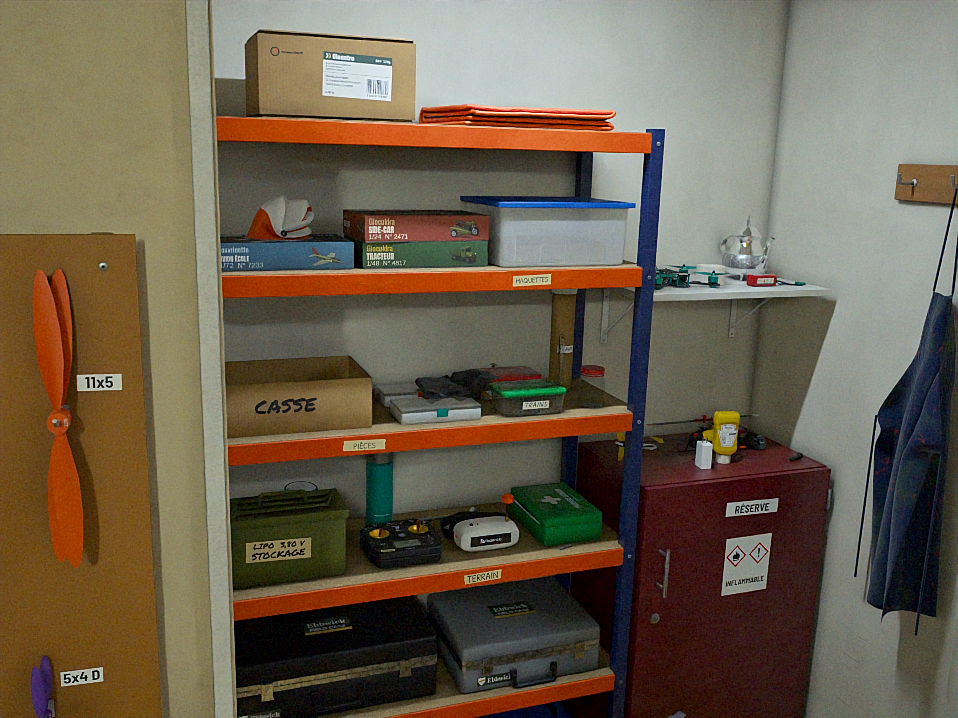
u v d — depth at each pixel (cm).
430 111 228.0
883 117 236.0
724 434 256.3
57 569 90.2
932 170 220.1
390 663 228.5
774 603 261.4
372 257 204.8
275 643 225.9
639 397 230.3
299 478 247.2
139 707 96.3
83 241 84.5
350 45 193.5
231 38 217.2
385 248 205.3
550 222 256.2
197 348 93.3
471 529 232.3
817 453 265.9
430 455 259.2
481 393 233.3
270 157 226.3
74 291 85.2
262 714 219.5
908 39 227.1
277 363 225.5
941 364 213.8
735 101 268.0
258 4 217.7
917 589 226.6
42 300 81.7
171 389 93.3
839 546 259.3
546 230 256.3
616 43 251.2
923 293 226.7
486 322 256.1
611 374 273.9
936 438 211.2
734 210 276.2
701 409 288.1
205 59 86.5
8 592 89.1
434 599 258.7
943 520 224.5
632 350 229.5
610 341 271.3
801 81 264.2
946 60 216.8
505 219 251.3
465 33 236.2
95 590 92.0
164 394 93.2
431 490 261.7
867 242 243.4
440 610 252.6
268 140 185.9
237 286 190.2
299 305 236.9
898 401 234.3
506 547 237.4
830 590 263.7
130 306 87.2
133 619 94.0
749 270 261.9
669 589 247.1
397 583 218.3
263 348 236.1
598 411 231.1
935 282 216.8
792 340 273.6
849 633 257.3
